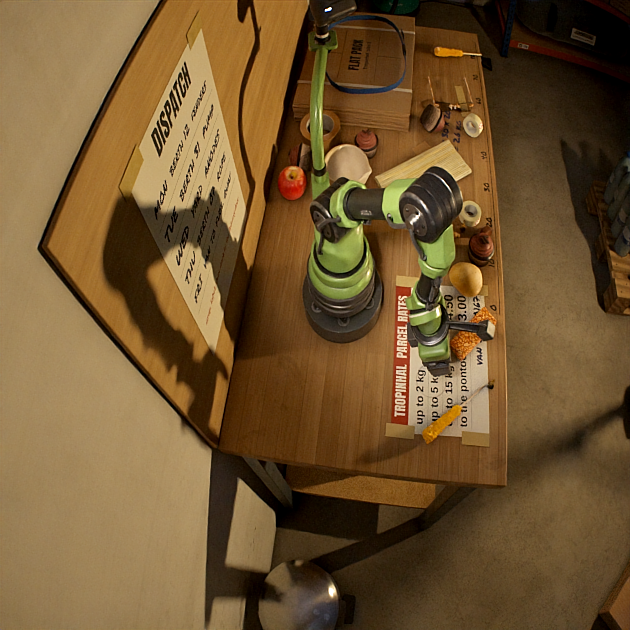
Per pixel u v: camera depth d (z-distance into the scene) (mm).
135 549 619
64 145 414
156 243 618
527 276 2048
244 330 1044
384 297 1046
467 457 886
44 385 416
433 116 1189
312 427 941
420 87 1320
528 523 1618
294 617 1236
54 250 404
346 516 1710
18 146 345
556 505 1628
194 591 867
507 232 2154
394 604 1559
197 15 650
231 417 965
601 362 1841
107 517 543
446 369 844
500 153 2361
